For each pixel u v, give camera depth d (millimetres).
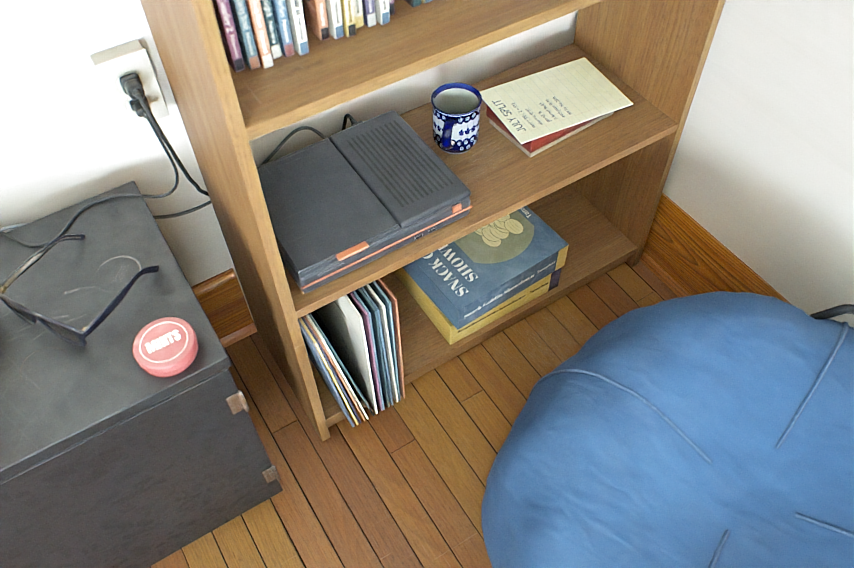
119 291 960
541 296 1505
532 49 1458
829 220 1185
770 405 978
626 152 1276
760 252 1352
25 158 1025
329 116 1286
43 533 935
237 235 1116
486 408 1424
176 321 899
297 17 834
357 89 841
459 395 1443
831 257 1214
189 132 1075
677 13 1196
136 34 992
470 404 1430
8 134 988
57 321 871
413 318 1476
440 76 1369
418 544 1264
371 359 1210
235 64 845
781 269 1325
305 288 1066
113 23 965
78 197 1116
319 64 861
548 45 1476
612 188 1568
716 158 1344
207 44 696
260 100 822
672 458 983
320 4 853
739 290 1422
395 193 1127
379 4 886
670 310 1058
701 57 1196
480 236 1436
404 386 1457
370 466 1354
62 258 997
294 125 1256
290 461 1362
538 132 1230
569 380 1049
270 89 834
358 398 1365
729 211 1375
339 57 869
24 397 864
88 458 881
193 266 1352
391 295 1122
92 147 1072
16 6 884
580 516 938
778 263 1325
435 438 1387
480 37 892
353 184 1139
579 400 1011
